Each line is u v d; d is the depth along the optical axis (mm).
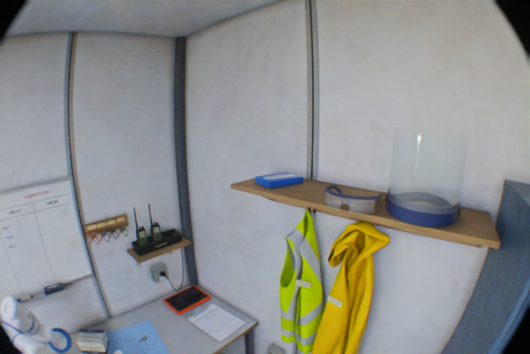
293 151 1055
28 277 867
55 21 714
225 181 1358
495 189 564
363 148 860
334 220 986
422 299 773
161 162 1482
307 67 933
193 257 1705
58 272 1015
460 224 527
